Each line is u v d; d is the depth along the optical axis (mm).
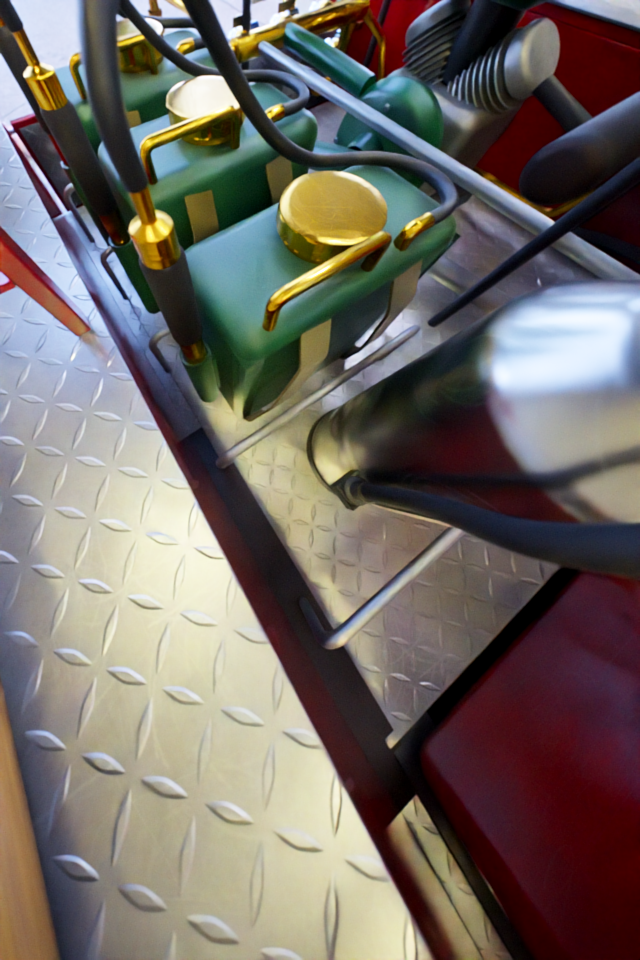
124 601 221
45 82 268
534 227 443
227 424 600
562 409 138
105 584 226
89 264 680
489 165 884
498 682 405
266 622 266
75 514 247
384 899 162
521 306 175
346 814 175
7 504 252
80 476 260
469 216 821
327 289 279
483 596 470
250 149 384
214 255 300
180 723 193
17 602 223
